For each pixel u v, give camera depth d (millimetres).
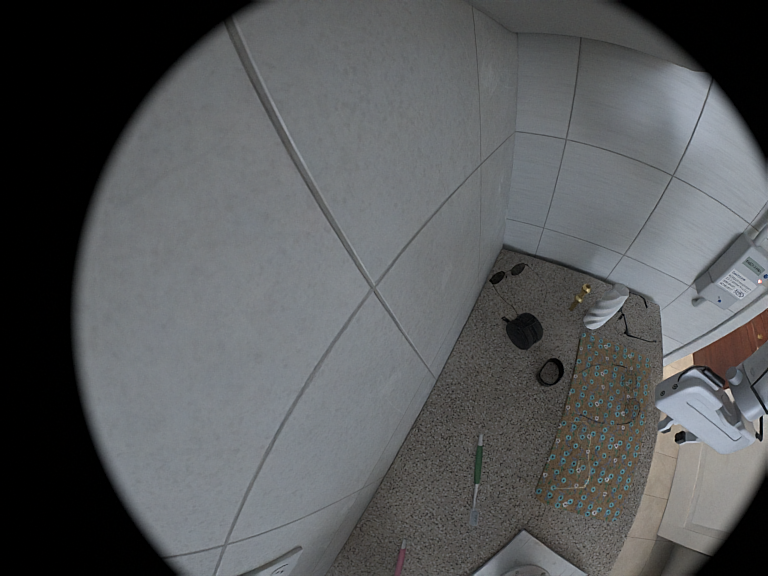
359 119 81
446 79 114
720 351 724
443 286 286
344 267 119
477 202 289
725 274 221
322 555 206
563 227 483
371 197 115
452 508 313
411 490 340
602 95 192
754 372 72
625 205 337
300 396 117
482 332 496
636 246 392
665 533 451
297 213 79
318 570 205
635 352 395
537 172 399
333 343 133
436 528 294
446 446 379
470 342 488
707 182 170
